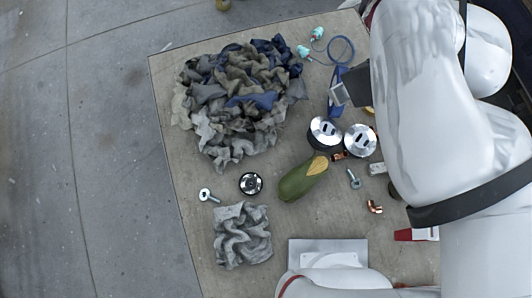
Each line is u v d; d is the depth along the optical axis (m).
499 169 0.160
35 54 1.736
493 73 0.203
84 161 1.529
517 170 0.159
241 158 0.741
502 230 0.156
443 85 0.169
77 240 1.405
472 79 0.209
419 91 0.178
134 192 1.486
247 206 0.704
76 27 1.794
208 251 0.700
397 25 0.203
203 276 0.682
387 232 0.715
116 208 1.460
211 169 0.758
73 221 1.433
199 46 0.864
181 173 0.754
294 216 0.726
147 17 1.808
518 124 0.176
